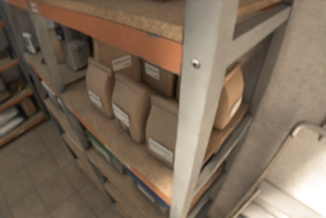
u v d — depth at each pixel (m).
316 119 0.529
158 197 0.635
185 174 0.314
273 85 0.590
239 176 0.938
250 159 0.827
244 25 0.239
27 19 1.983
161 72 0.643
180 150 0.285
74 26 0.331
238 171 0.925
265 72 0.541
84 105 0.666
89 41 0.987
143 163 0.499
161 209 0.704
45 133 2.180
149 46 0.219
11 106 1.984
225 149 0.551
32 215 1.446
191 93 0.209
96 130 0.581
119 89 0.495
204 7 0.146
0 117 1.847
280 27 0.445
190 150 0.267
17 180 1.688
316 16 0.399
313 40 0.435
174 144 0.413
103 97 0.557
